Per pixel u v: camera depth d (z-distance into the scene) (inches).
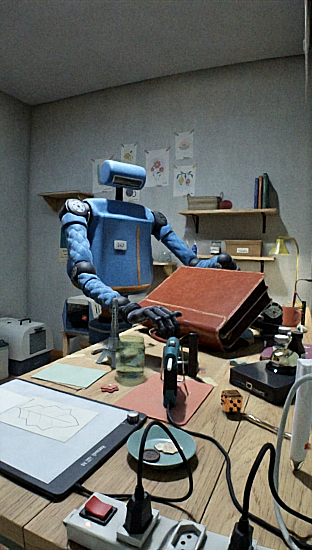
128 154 107.95
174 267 103.01
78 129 115.89
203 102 96.75
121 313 37.98
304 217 86.88
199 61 90.82
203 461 17.79
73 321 105.10
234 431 21.06
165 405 24.13
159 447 18.64
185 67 94.45
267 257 83.93
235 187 94.13
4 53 86.25
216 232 97.01
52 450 17.73
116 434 19.80
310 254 86.69
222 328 38.54
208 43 81.84
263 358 35.73
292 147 87.17
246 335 42.71
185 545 10.94
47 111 121.56
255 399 26.01
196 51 85.85
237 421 22.40
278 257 90.15
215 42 81.21
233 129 93.53
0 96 110.42
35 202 125.58
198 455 18.36
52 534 12.22
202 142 97.51
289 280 89.21
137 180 60.41
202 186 98.14
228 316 37.93
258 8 66.90
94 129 113.08
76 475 15.72
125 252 59.86
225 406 23.12
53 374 29.83
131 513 11.18
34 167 125.14
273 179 89.71
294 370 27.77
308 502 14.26
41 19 72.38
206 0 65.66
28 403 23.21
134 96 106.14
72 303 98.94
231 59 88.80
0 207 114.89
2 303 118.04
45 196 115.30
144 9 69.45
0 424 20.09
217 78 94.58
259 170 91.14
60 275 122.00
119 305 38.91
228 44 81.72
